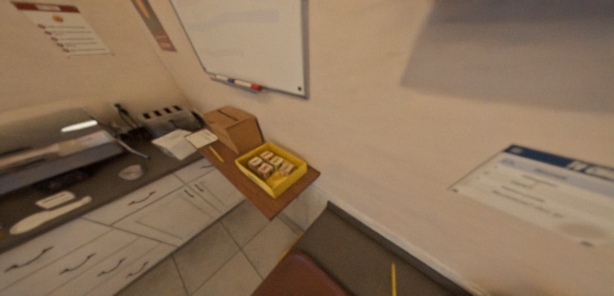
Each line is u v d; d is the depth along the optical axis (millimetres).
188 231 1164
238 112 607
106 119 915
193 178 983
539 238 222
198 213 1152
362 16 202
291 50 299
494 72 159
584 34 120
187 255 1204
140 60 991
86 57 841
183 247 1252
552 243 215
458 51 166
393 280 434
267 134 633
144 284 1069
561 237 202
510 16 135
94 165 878
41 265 652
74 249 709
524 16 131
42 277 672
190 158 901
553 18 124
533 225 214
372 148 322
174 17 551
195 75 780
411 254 443
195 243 1273
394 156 298
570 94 139
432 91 201
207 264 1152
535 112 157
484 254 298
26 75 746
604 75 124
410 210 357
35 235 579
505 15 136
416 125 239
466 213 272
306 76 309
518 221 226
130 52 946
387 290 422
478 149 206
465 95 183
